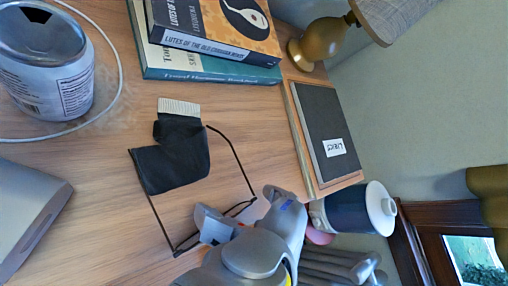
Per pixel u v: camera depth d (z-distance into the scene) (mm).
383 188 767
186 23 298
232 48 351
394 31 408
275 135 447
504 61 624
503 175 581
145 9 307
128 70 303
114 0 321
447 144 733
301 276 987
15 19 149
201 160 307
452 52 710
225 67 372
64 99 193
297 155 471
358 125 966
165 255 264
